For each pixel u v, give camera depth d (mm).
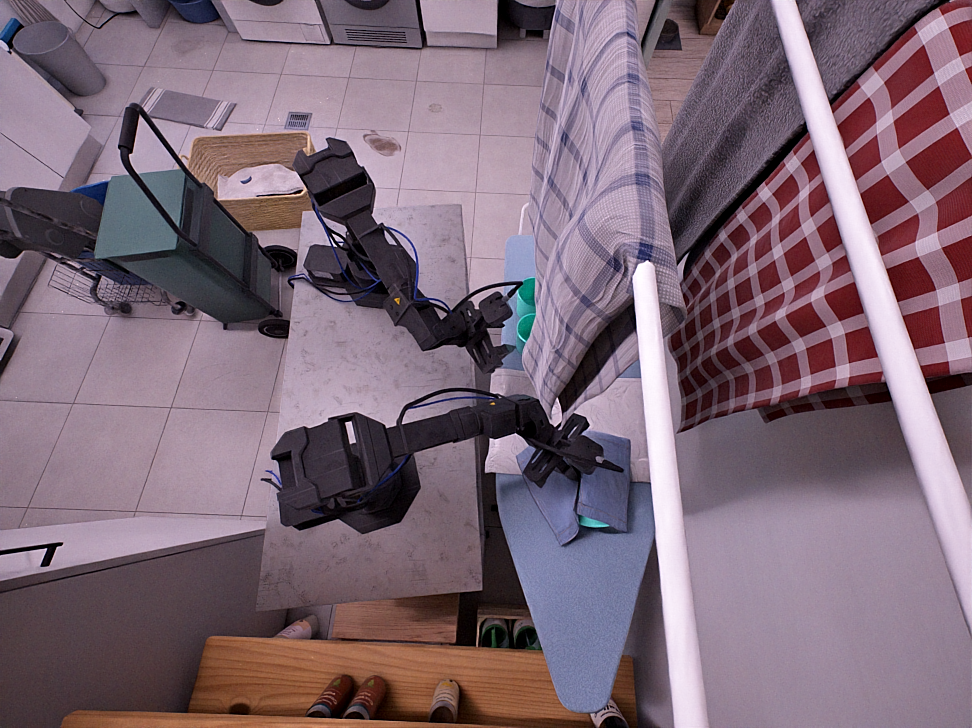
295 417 904
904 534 394
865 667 429
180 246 1243
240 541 1161
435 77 2461
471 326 661
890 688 403
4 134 1760
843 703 453
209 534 1110
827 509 482
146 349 1818
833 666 467
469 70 2486
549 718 939
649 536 768
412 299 592
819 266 296
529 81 2459
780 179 336
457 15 2338
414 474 855
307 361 951
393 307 625
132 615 821
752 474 620
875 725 417
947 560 129
